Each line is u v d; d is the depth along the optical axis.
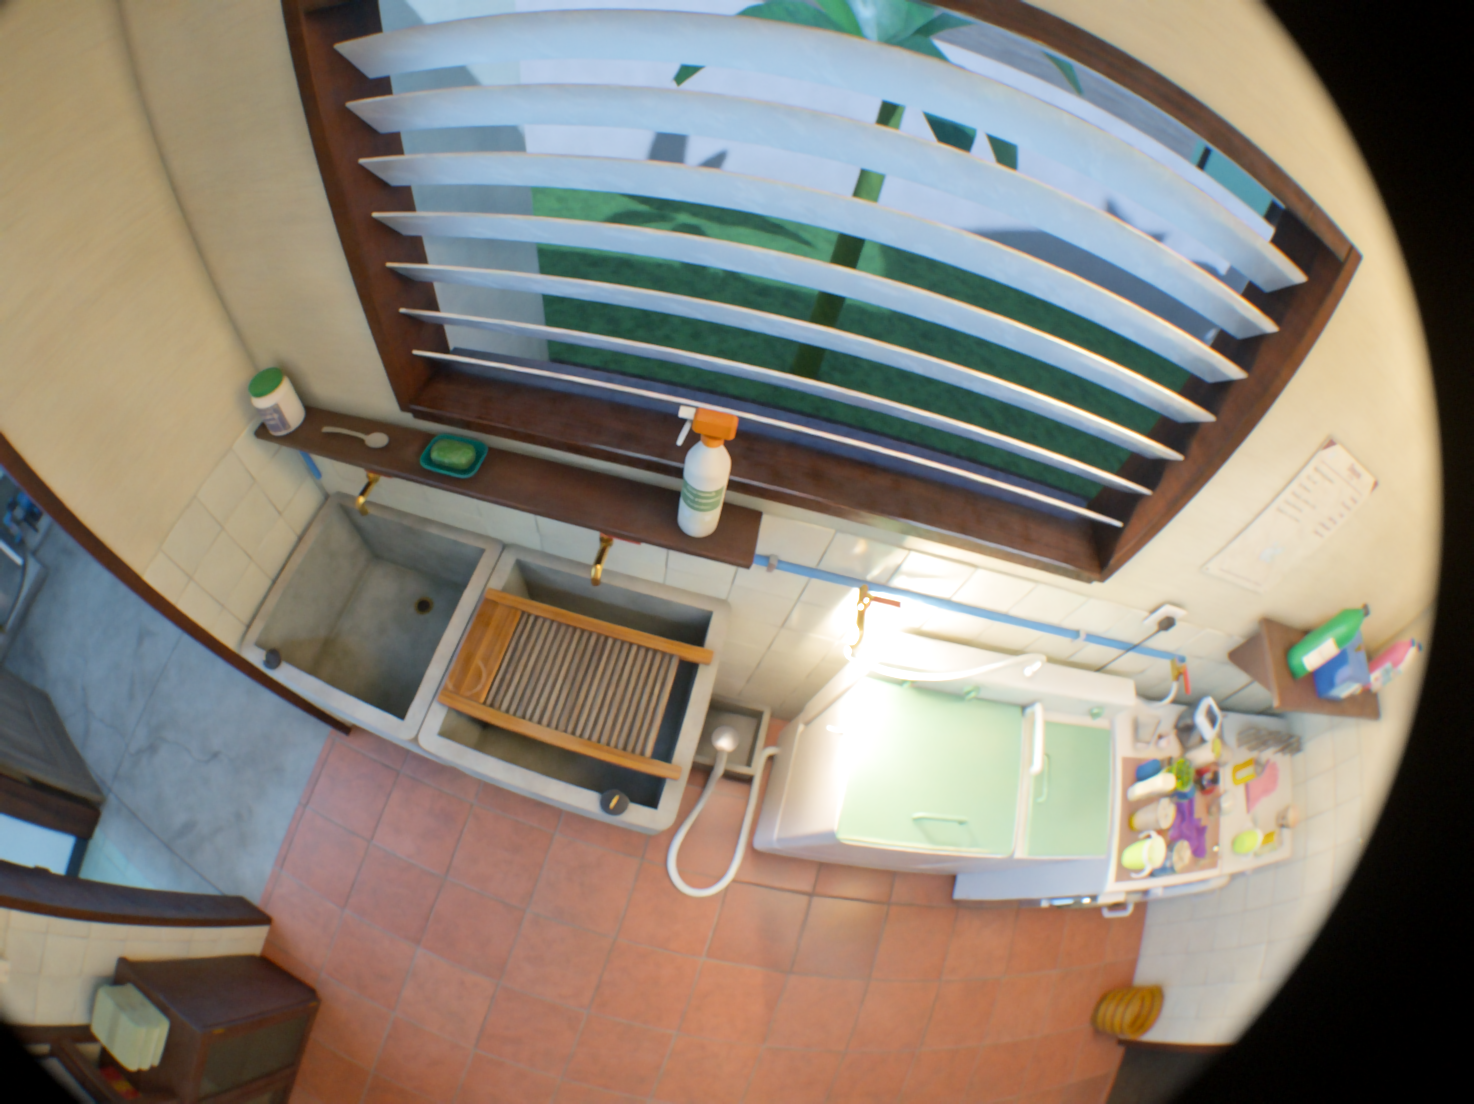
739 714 1.918
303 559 1.355
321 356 1.019
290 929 1.357
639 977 1.371
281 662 1.173
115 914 0.687
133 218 0.654
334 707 1.164
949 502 0.899
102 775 1.558
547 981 1.354
